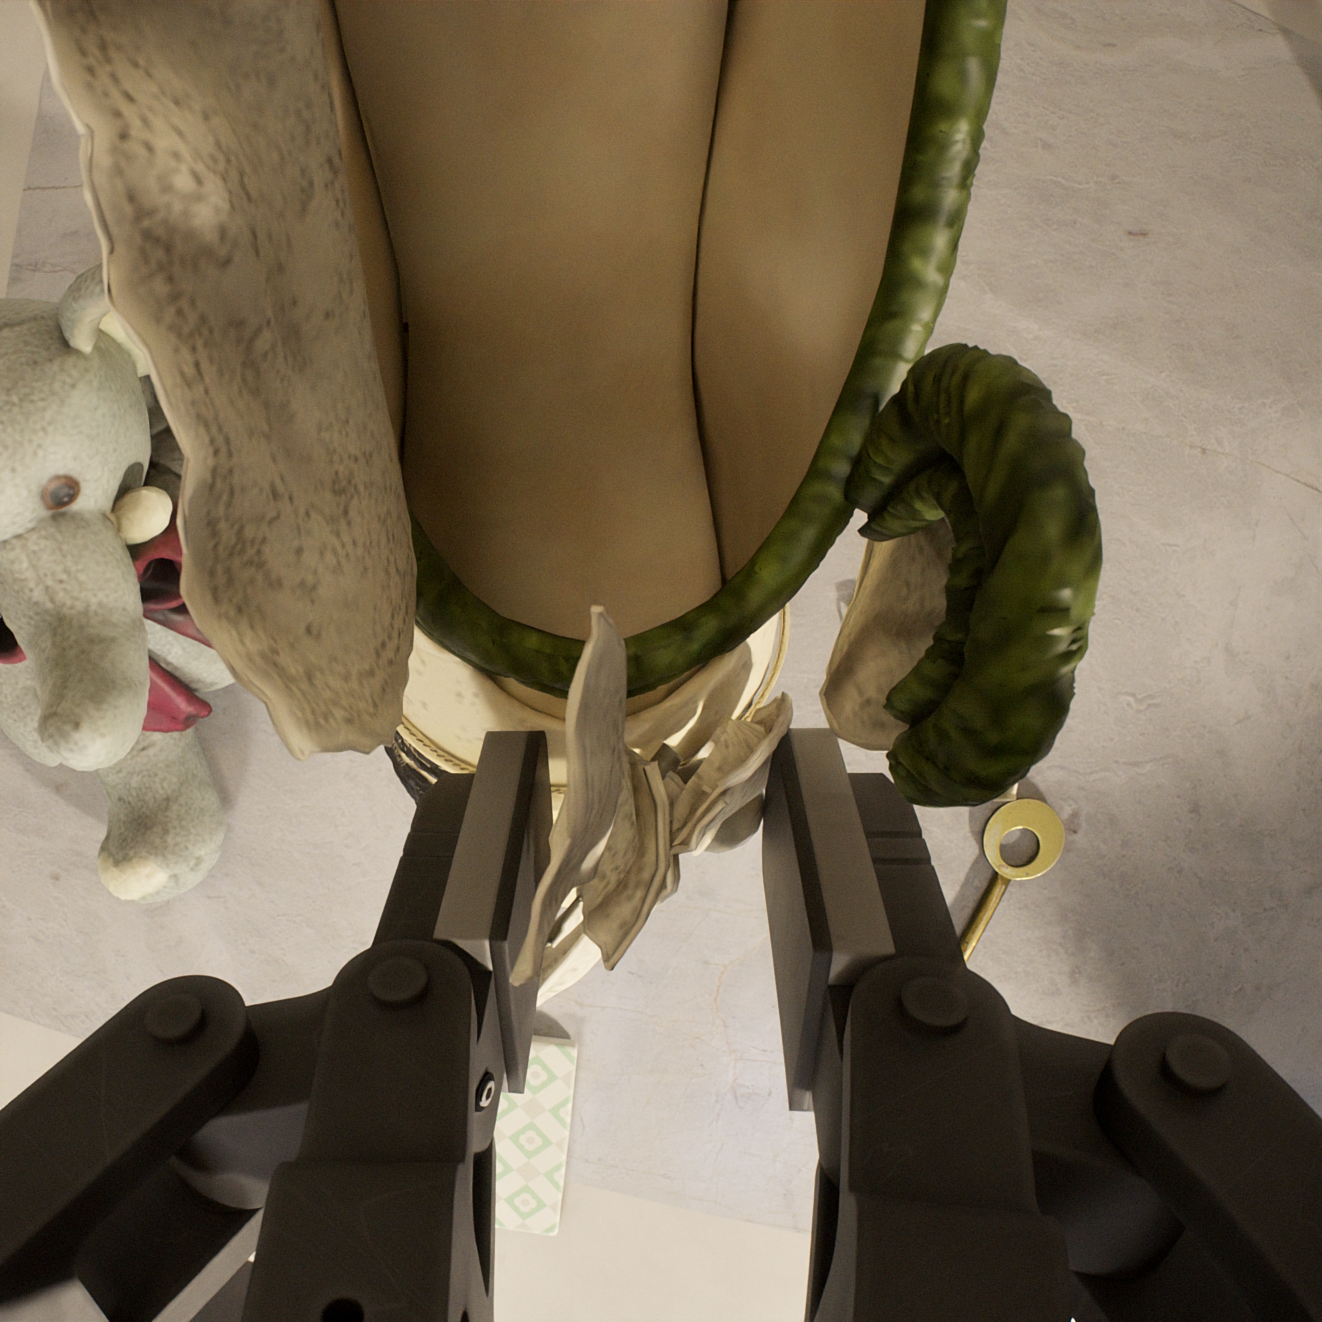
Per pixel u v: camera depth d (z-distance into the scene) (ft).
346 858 1.434
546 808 0.376
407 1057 0.240
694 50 0.334
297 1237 0.184
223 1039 0.255
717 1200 1.351
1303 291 1.007
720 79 0.345
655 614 0.566
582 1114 1.388
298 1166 0.202
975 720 0.196
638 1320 1.404
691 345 0.440
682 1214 1.368
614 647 0.174
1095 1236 0.198
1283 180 0.990
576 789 0.166
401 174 0.375
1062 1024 1.202
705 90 0.345
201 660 1.203
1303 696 1.073
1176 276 1.060
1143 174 1.053
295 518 0.207
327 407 0.221
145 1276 0.261
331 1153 0.218
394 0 0.327
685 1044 1.339
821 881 0.270
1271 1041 1.120
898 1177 0.186
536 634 0.345
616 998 1.357
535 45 0.337
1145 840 1.151
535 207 0.383
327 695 0.210
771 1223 1.334
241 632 0.193
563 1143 1.370
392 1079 0.234
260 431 0.194
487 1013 0.273
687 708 0.385
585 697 0.168
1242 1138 0.167
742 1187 1.339
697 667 0.374
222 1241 0.268
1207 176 1.026
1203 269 1.048
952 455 0.208
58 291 1.451
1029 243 1.108
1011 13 1.067
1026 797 1.189
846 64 0.263
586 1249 1.412
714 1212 1.354
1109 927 1.174
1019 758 0.193
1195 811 1.129
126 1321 0.247
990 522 0.187
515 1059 0.301
